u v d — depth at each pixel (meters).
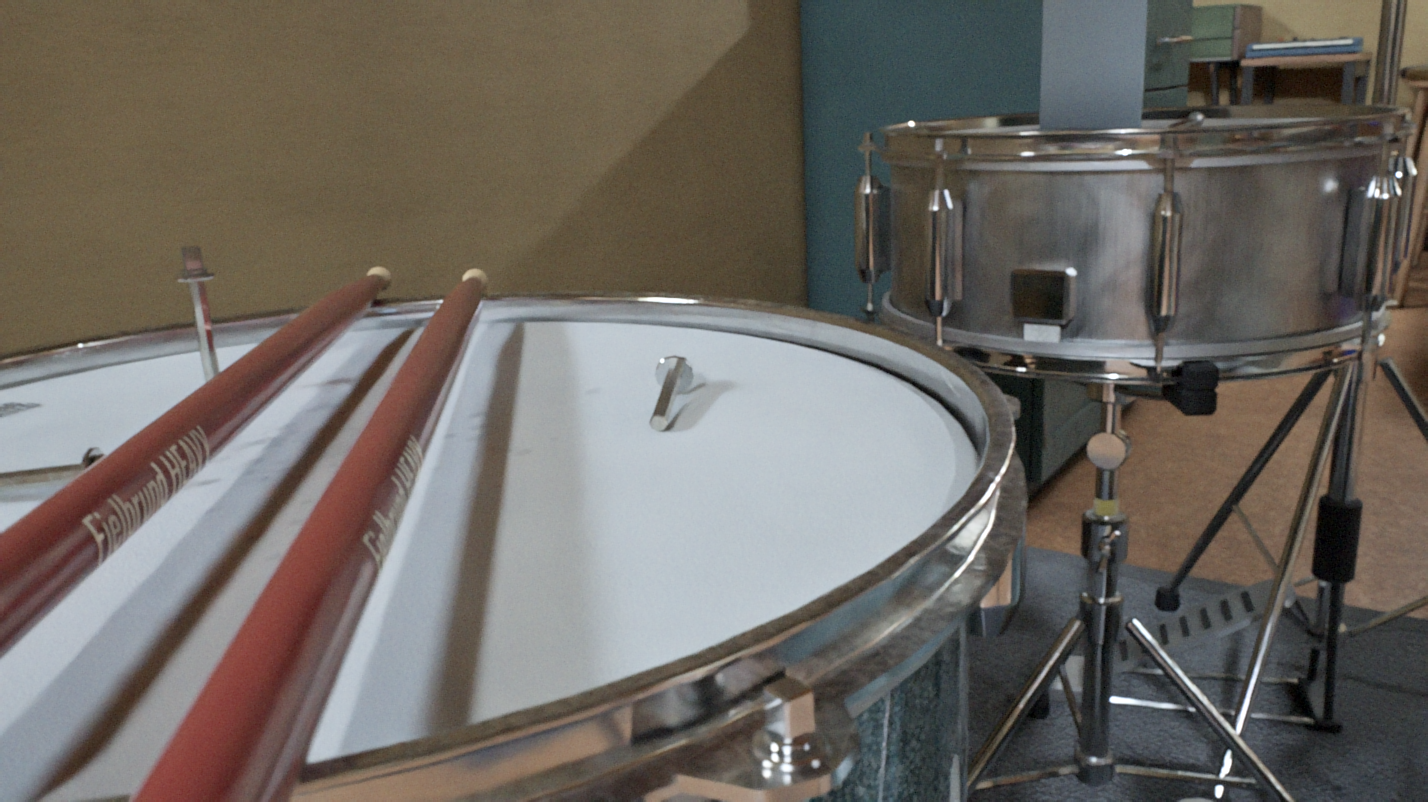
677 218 1.581
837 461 0.287
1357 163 0.737
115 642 0.209
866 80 1.753
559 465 0.296
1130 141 0.707
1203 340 0.737
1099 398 0.918
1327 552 1.193
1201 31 3.924
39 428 0.357
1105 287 0.741
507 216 1.306
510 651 0.198
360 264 1.142
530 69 1.310
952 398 0.333
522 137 1.312
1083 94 0.889
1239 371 0.738
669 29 1.518
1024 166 0.739
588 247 1.431
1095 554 0.954
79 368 0.438
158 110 0.953
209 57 0.985
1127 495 1.928
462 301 0.402
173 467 0.243
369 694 0.186
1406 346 2.801
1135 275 0.733
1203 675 1.321
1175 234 0.693
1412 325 3.010
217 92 0.995
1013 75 1.626
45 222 0.888
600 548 0.241
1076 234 0.739
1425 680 1.305
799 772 0.164
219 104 0.997
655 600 0.215
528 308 0.490
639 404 0.349
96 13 0.902
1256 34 4.124
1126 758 1.188
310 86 1.071
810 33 1.786
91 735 0.178
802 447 0.300
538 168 1.340
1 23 0.846
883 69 1.733
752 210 1.740
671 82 1.535
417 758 0.148
